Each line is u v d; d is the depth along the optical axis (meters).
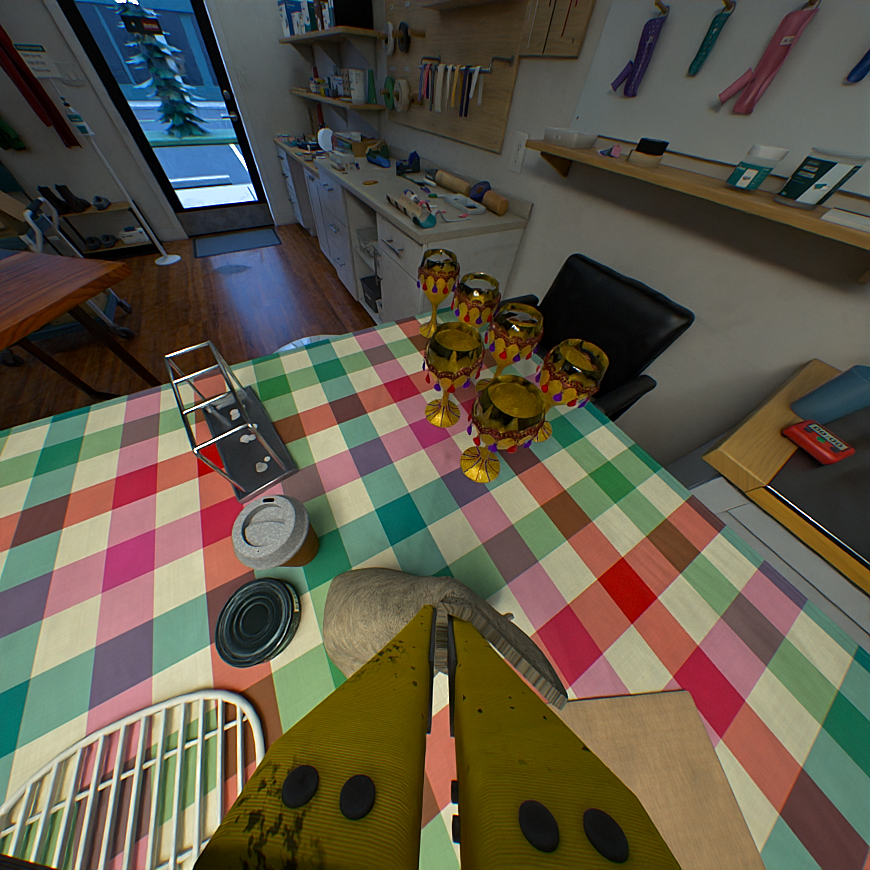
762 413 0.515
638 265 0.907
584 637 0.318
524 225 1.202
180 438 0.451
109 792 0.228
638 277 0.920
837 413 0.472
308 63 2.500
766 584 0.362
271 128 2.693
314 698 0.275
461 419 0.509
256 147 2.730
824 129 0.522
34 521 0.358
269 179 2.970
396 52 1.463
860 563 0.357
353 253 1.847
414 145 1.664
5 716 0.250
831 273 0.587
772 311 0.685
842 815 0.241
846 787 0.251
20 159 2.100
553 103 0.936
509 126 1.105
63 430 0.447
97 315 1.763
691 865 0.220
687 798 0.242
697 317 0.823
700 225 0.741
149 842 0.208
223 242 2.932
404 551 0.367
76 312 0.997
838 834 0.234
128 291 2.264
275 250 2.874
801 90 0.527
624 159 0.755
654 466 0.470
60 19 1.787
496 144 1.167
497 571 0.358
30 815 0.218
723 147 0.643
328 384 0.544
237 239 2.996
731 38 0.573
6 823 0.214
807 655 0.315
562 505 0.418
